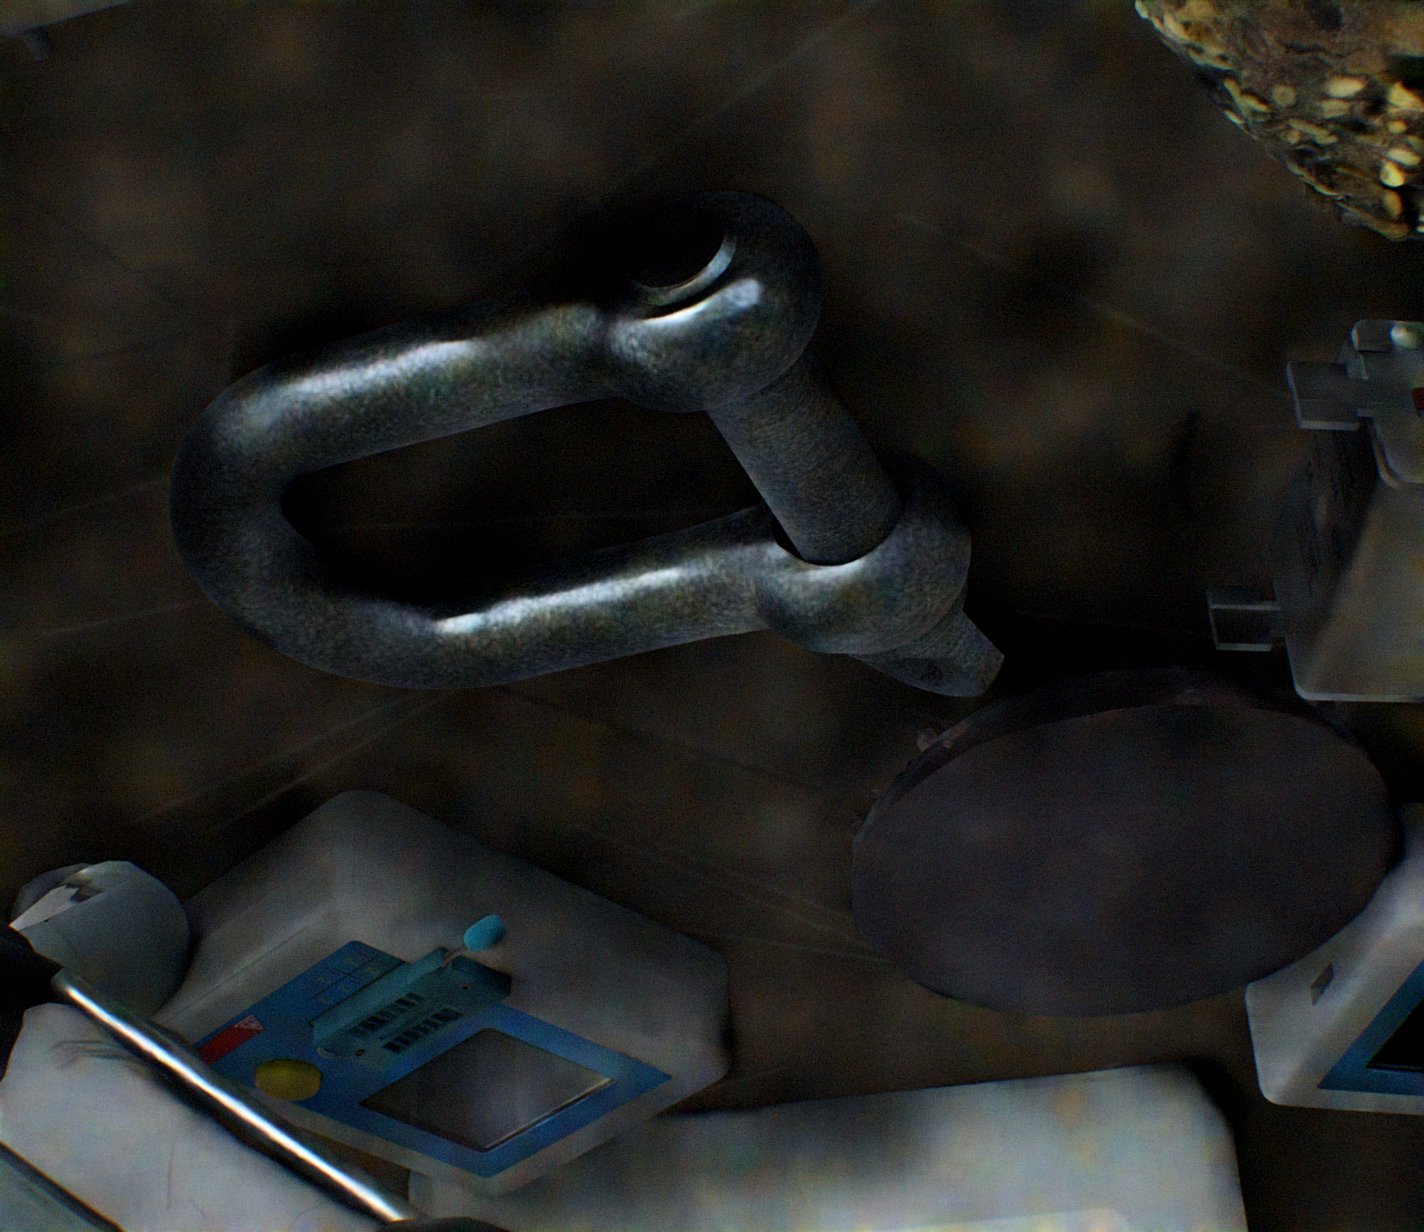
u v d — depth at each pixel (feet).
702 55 1.160
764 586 1.315
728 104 1.181
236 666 1.468
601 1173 1.836
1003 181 1.223
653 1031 1.623
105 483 1.352
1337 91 1.033
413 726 1.515
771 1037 1.788
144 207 1.212
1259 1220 2.033
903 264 1.260
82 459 1.337
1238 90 1.064
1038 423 1.347
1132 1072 1.834
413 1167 1.738
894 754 1.553
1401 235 1.113
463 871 1.570
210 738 1.516
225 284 1.251
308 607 1.358
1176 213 1.241
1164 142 1.208
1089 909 1.569
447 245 1.239
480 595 1.376
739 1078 1.828
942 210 1.235
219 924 1.590
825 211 1.233
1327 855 1.539
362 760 1.537
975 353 1.307
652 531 1.398
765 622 1.330
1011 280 1.271
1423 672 1.351
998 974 1.619
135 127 1.176
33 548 1.387
